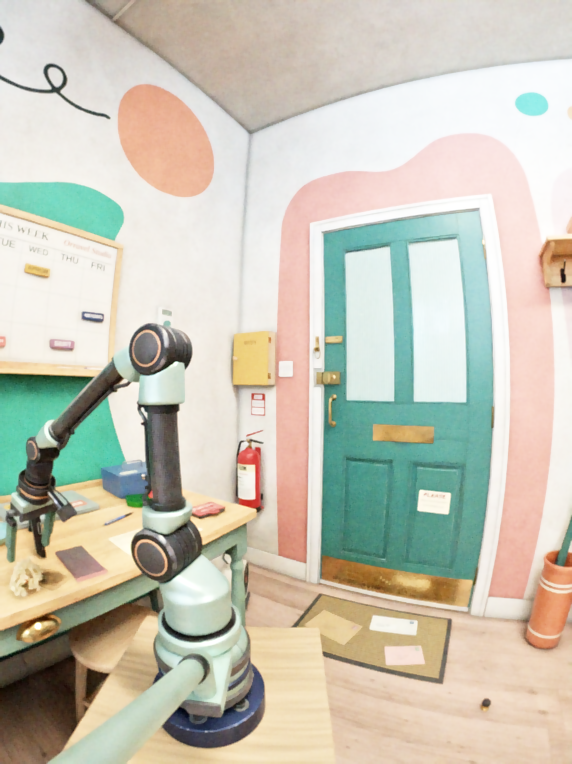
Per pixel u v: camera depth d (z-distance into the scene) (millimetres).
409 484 1515
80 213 1108
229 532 974
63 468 1066
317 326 1770
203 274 1761
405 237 1563
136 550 358
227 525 936
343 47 1323
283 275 1905
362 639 1205
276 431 1886
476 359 1387
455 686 857
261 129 2055
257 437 1949
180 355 391
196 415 1715
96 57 1009
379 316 1643
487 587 1255
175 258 1579
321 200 1799
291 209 1897
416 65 1389
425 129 1494
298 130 1899
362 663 1054
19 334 925
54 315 1041
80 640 632
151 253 1446
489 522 1294
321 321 1763
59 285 1051
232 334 1985
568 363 1174
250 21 1155
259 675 402
